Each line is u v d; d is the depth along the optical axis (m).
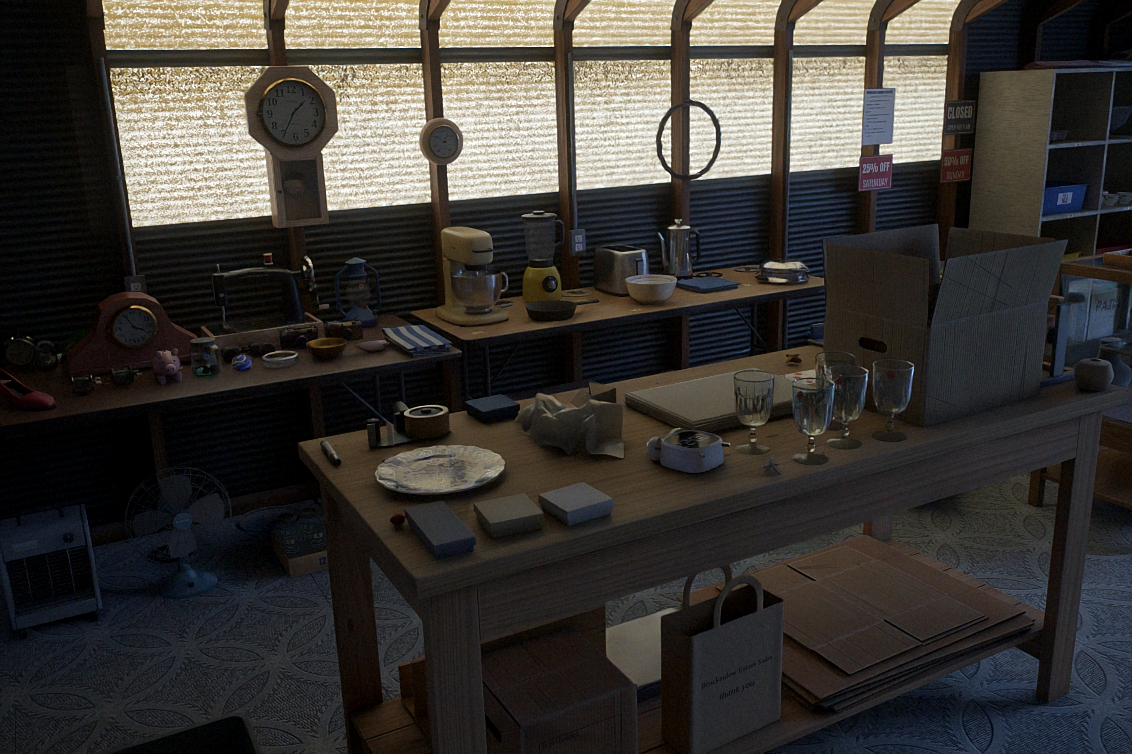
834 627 2.518
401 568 1.614
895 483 2.111
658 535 1.824
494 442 2.154
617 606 3.157
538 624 2.140
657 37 4.494
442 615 1.637
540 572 1.714
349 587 2.252
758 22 4.737
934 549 3.473
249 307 3.887
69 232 3.524
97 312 3.280
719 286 4.276
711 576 3.332
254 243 3.840
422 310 4.099
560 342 4.609
